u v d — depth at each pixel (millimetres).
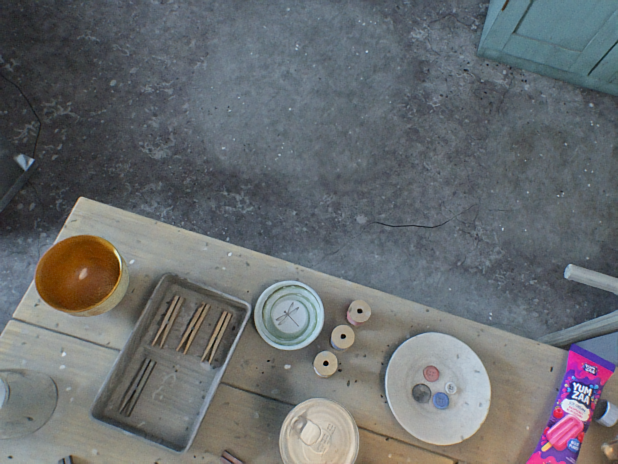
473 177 1786
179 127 1749
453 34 2003
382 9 2014
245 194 1684
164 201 1649
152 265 715
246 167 1720
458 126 1855
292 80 1860
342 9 1996
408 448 662
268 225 1653
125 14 1890
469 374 690
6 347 661
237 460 630
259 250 1620
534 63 1930
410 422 657
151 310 668
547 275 1681
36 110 1722
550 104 1926
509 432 681
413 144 1811
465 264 1668
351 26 1971
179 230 736
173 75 1819
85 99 1753
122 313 688
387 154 1788
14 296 1505
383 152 1789
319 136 1789
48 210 1604
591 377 687
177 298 687
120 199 1638
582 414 664
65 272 669
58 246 636
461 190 1764
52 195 1623
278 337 684
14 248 1553
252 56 1882
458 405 680
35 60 1788
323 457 547
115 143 1706
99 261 687
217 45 1884
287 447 547
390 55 1940
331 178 1735
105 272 690
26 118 1708
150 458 631
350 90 1868
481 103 1900
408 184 1753
